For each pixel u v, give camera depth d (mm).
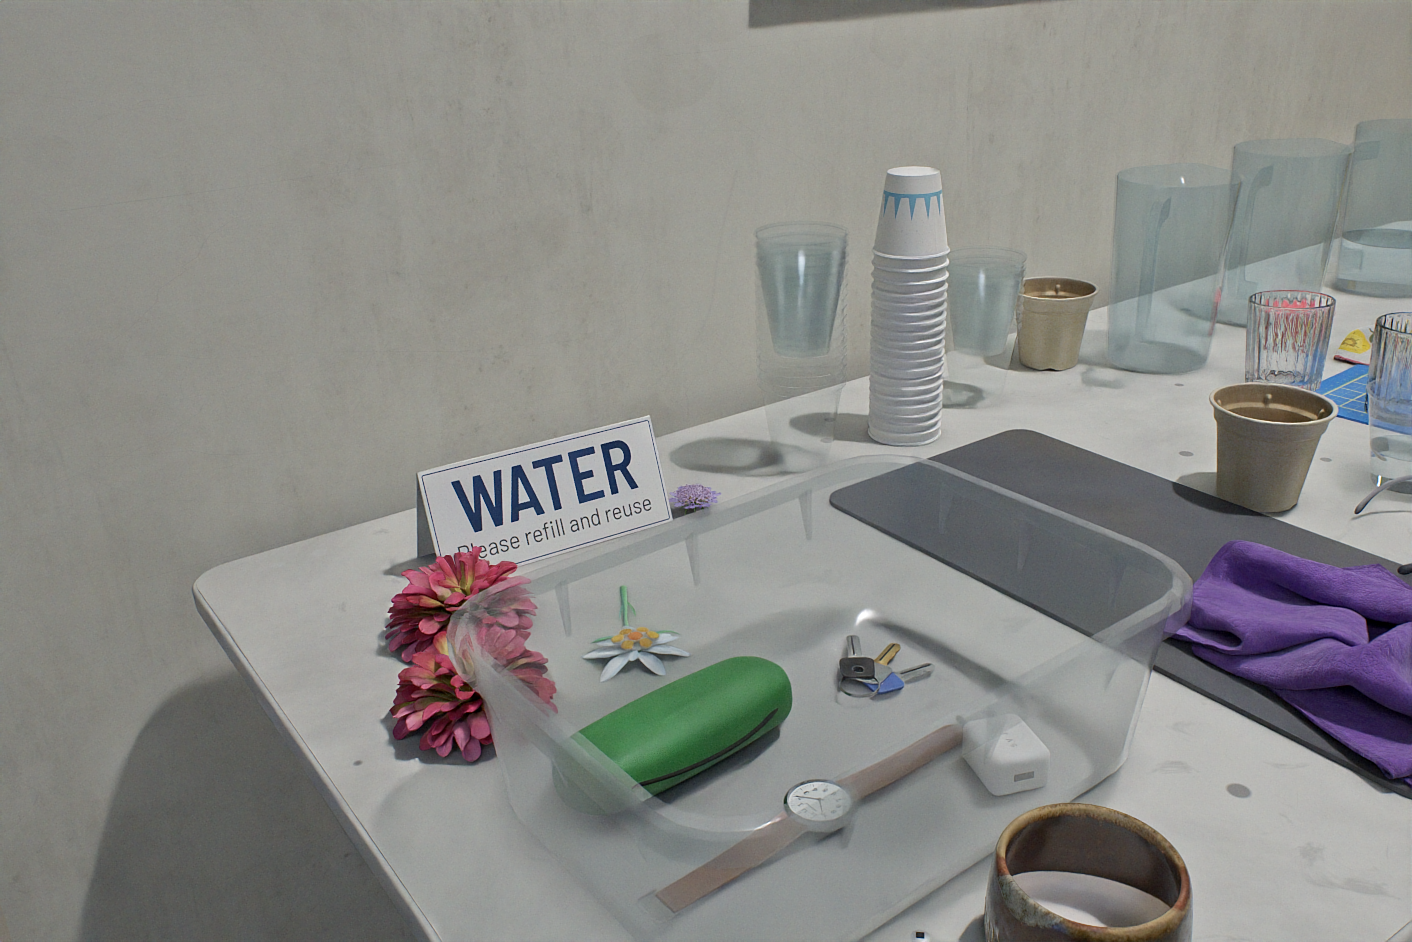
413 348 1068
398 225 1026
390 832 680
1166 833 659
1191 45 1559
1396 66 1852
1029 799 687
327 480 1059
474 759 731
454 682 751
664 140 1151
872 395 1169
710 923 609
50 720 986
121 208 901
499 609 851
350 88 969
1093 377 1314
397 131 1001
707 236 1213
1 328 881
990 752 681
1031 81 1412
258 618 901
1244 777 700
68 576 959
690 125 1162
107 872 1054
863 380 1329
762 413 1248
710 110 1170
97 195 890
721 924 609
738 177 1213
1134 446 1139
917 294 1097
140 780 1045
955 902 617
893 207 1081
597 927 610
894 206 1080
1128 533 970
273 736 1105
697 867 646
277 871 1151
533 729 763
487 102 1038
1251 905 610
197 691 1050
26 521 930
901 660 820
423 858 659
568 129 1090
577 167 1106
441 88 1012
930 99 1330
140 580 993
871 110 1286
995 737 693
